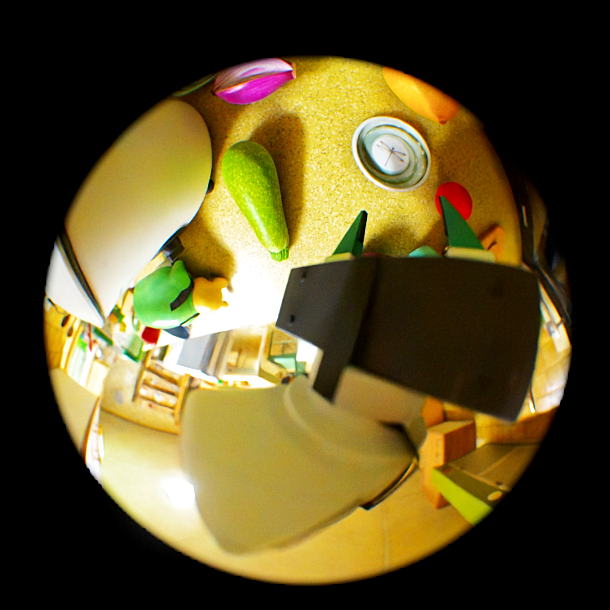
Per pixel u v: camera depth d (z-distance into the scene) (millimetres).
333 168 110
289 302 100
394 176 99
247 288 274
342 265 69
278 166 109
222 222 164
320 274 81
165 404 2007
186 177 63
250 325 2061
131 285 215
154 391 1861
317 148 90
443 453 465
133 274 75
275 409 56
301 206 154
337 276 71
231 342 1834
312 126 65
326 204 150
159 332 367
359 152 82
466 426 480
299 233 186
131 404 1201
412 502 450
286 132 72
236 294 286
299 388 77
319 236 189
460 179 65
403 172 91
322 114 50
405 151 68
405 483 885
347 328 56
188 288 190
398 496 655
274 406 58
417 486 701
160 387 2043
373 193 130
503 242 87
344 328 57
